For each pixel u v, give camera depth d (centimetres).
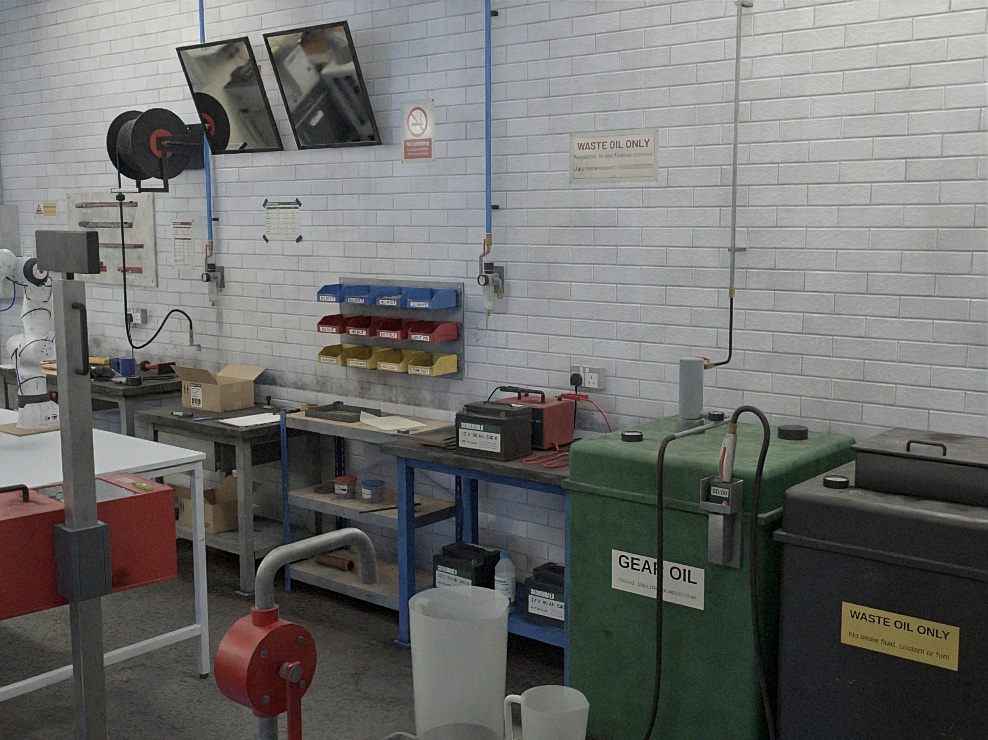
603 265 453.6
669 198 431.3
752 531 334.6
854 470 353.3
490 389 498.5
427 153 507.2
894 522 310.4
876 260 383.2
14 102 728.4
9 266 460.2
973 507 308.6
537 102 465.9
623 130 440.9
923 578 307.0
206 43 555.6
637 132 437.0
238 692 151.3
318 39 508.8
